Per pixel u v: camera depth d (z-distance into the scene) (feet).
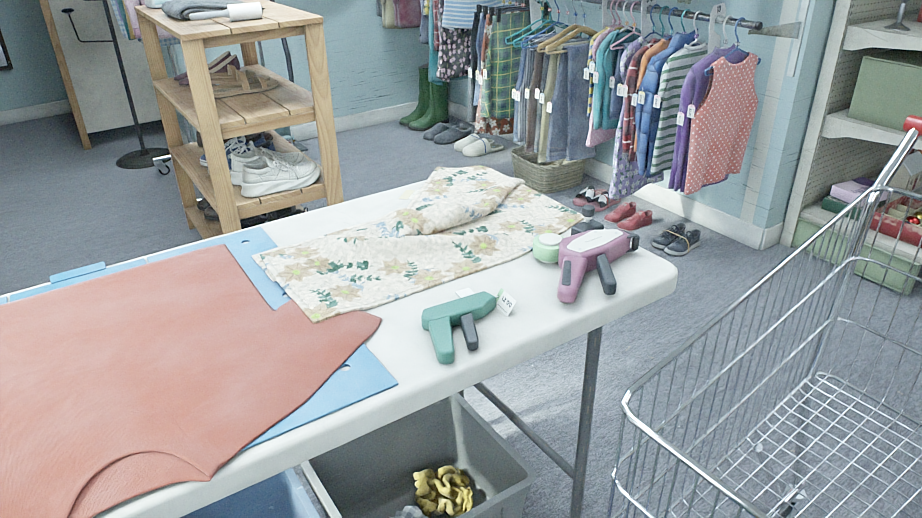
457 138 12.815
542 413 6.028
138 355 2.912
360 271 3.563
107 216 10.107
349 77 13.165
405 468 5.301
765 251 8.657
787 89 7.688
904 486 5.137
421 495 5.068
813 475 5.280
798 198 8.406
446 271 3.544
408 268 3.584
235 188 7.582
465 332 2.967
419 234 3.873
